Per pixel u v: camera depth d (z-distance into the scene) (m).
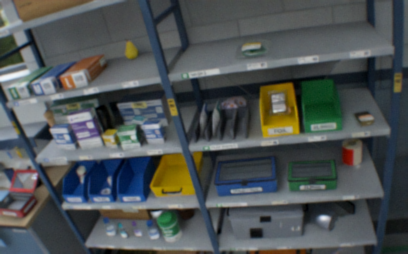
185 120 1.670
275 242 1.723
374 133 1.254
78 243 2.144
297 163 1.604
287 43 1.311
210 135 1.470
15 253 1.963
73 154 1.623
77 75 1.392
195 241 1.855
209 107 1.738
